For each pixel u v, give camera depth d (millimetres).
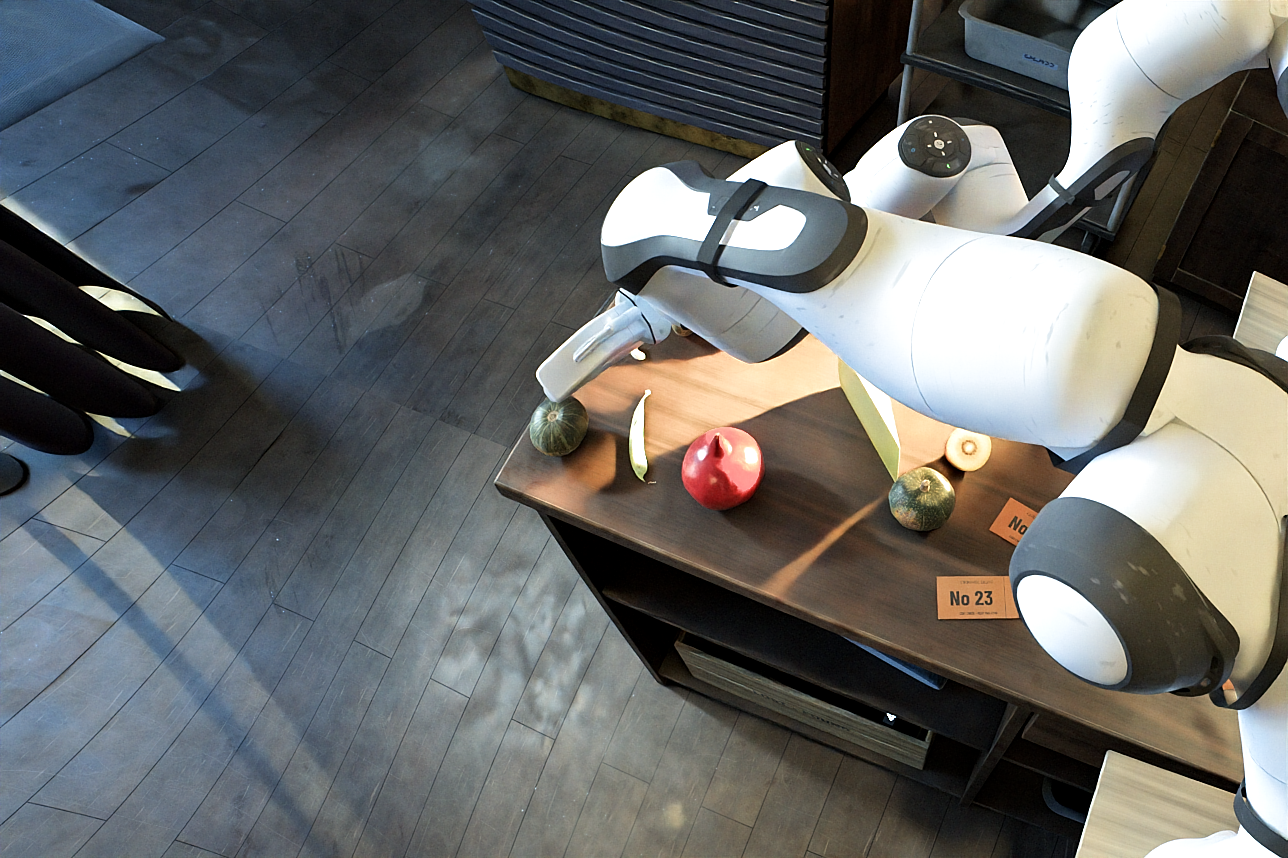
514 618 1676
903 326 439
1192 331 2339
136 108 1671
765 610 1339
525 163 1917
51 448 1415
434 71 1904
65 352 1359
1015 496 1062
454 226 1820
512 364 1792
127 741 1370
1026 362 409
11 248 1303
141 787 1359
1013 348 409
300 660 1498
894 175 729
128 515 1462
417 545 1635
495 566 1685
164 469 1500
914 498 972
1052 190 765
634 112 1966
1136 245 2369
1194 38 611
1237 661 463
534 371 1806
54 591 1399
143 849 1337
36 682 1357
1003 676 1004
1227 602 430
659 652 1643
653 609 1288
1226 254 2099
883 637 976
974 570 1025
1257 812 564
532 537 1726
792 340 607
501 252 1843
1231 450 435
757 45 1699
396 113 1844
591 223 1933
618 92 1902
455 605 1638
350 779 1483
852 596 977
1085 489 429
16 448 1443
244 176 1696
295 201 1715
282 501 1554
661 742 1719
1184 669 433
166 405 1530
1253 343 1210
